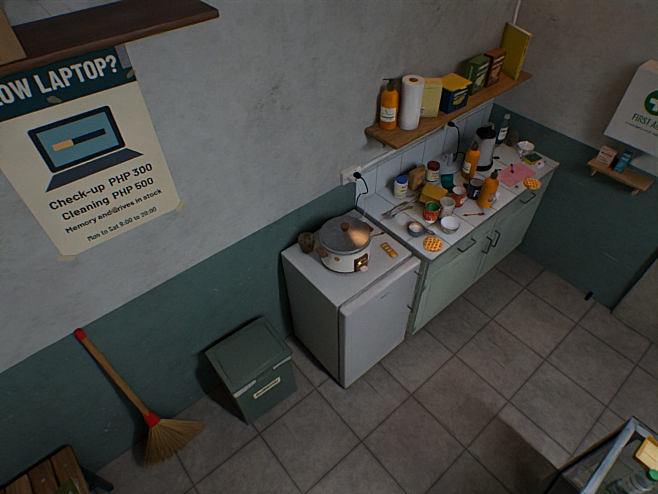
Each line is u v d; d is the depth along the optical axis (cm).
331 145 189.4
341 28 155.4
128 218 141.3
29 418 162.1
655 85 185.9
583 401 235.4
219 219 169.7
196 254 172.3
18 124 104.5
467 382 243.8
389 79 181.6
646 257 241.1
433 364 251.8
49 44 84.8
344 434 224.0
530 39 230.5
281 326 253.4
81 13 97.6
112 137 122.3
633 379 244.1
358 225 190.8
